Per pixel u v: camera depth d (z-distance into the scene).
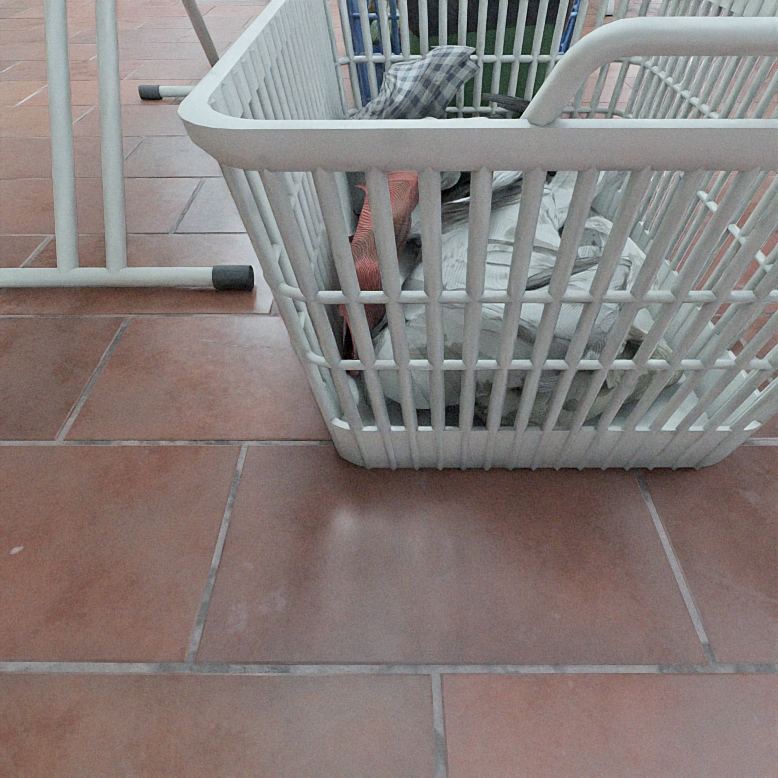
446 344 0.372
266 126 0.215
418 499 0.411
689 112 0.540
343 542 0.386
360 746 0.296
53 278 0.600
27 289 0.618
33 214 0.750
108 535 0.391
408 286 0.436
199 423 0.468
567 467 0.427
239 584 0.364
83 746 0.297
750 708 0.308
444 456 0.415
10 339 0.552
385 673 0.324
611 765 0.289
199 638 0.339
